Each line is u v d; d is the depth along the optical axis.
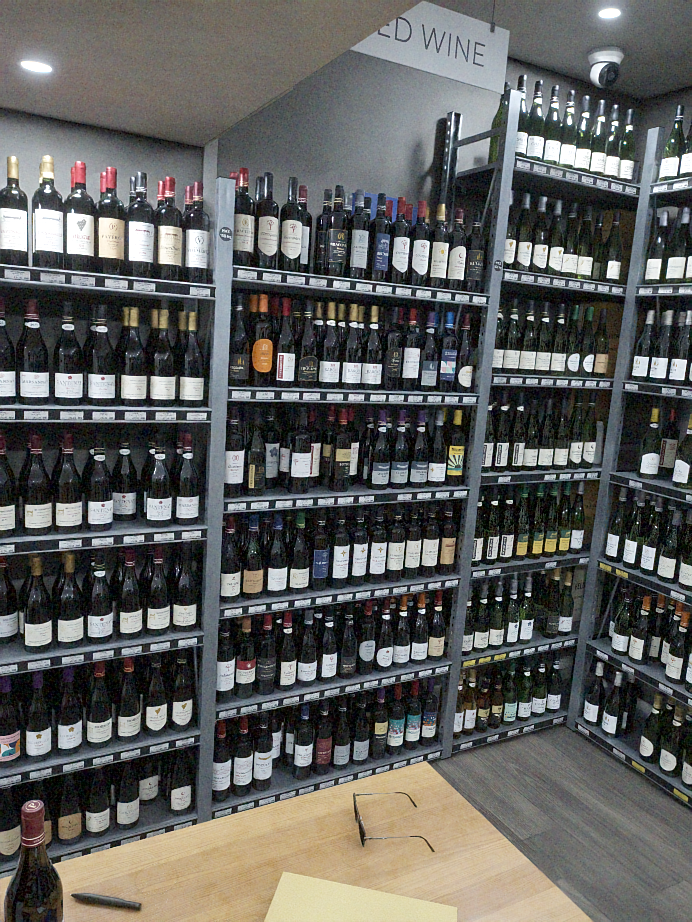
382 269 2.453
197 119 2.126
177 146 2.411
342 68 2.634
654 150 2.850
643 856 2.521
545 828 2.632
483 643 3.021
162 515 2.246
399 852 1.390
